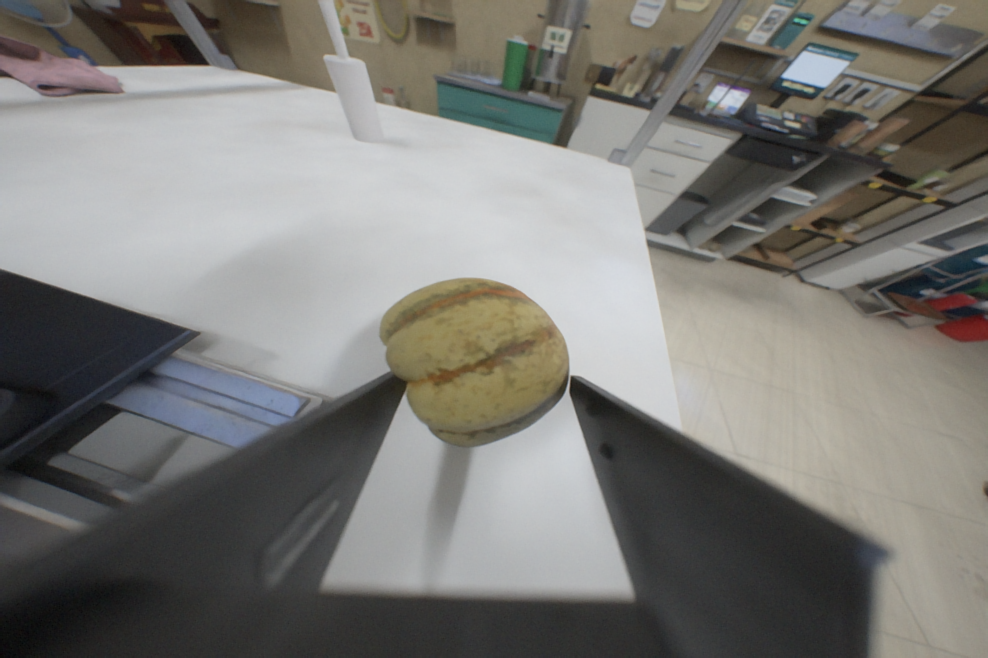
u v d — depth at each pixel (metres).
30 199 0.179
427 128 0.457
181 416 0.084
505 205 0.291
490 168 0.366
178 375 0.093
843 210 1.586
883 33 0.962
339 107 0.464
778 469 0.878
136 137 0.267
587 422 0.074
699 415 0.975
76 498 0.073
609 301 0.204
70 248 0.155
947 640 0.635
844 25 0.971
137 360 0.089
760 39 1.040
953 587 0.716
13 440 0.069
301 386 0.123
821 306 1.685
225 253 0.173
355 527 0.092
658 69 1.214
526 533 0.099
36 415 0.073
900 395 1.226
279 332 0.140
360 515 0.095
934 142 1.203
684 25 1.096
